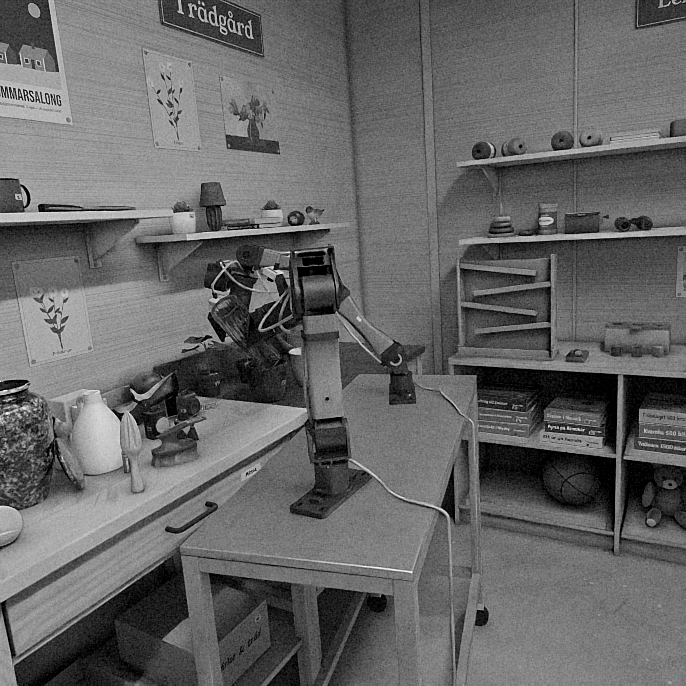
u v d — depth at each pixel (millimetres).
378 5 2847
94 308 1755
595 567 2316
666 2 2292
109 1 1759
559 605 2110
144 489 1203
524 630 1997
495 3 2593
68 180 1665
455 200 2858
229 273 1647
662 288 2503
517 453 2953
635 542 2369
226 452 1373
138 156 1873
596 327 2663
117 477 1273
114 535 1090
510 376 2890
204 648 1007
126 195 1839
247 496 1140
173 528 1221
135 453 1169
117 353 1832
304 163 2681
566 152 2330
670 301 2498
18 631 959
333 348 1079
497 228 2609
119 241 1823
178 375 2028
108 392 1786
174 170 2007
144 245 1908
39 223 1484
